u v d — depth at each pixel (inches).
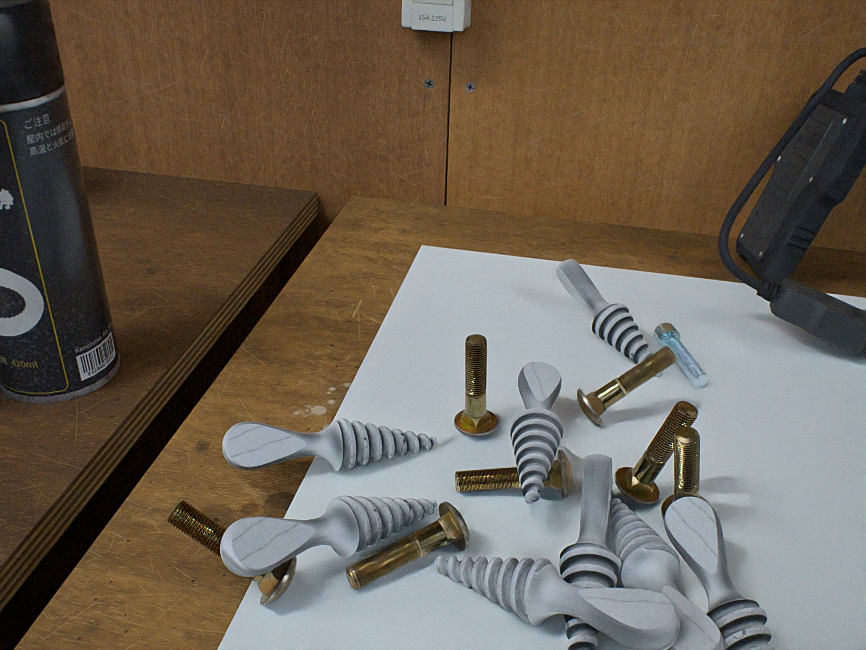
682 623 12.59
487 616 13.84
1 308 17.26
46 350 17.84
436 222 26.85
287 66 26.70
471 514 15.81
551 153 26.35
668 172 25.89
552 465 16.00
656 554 13.85
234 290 22.91
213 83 27.52
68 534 20.41
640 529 14.48
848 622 13.93
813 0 22.71
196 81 27.60
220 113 28.00
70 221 17.05
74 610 13.85
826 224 25.69
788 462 17.30
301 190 28.73
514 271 23.99
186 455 17.15
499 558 13.98
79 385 18.58
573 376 19.69
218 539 13.49
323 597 14.09
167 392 19.84
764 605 14.18
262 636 13.40
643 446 17.61
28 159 15.89
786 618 13.97
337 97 26.88
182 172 29.44
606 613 12.43
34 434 17.58
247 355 20.24
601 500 14.74
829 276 24.43
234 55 26.88
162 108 28.35
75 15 27.32
